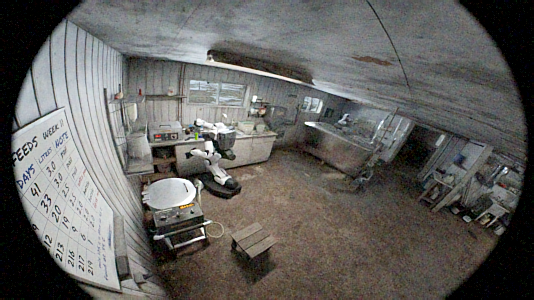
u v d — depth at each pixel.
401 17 0.186
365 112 5.044
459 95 0.457
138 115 1.969
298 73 1.530
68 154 0.352
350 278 1.198
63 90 0.325
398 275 1.168
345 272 1.281
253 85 2.938
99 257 0.311
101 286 0.215
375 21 0.238
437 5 0.109
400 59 0.404
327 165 4.056
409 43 0.275
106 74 0.790
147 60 1.565
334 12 0.254
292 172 3.388
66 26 0.219
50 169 0.241
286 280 1.166
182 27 0.473
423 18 0.158
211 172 2.541
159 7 0.279
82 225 0.314
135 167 1.345
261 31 0.481
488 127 0.677
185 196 1.203
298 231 1.866
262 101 3.101
